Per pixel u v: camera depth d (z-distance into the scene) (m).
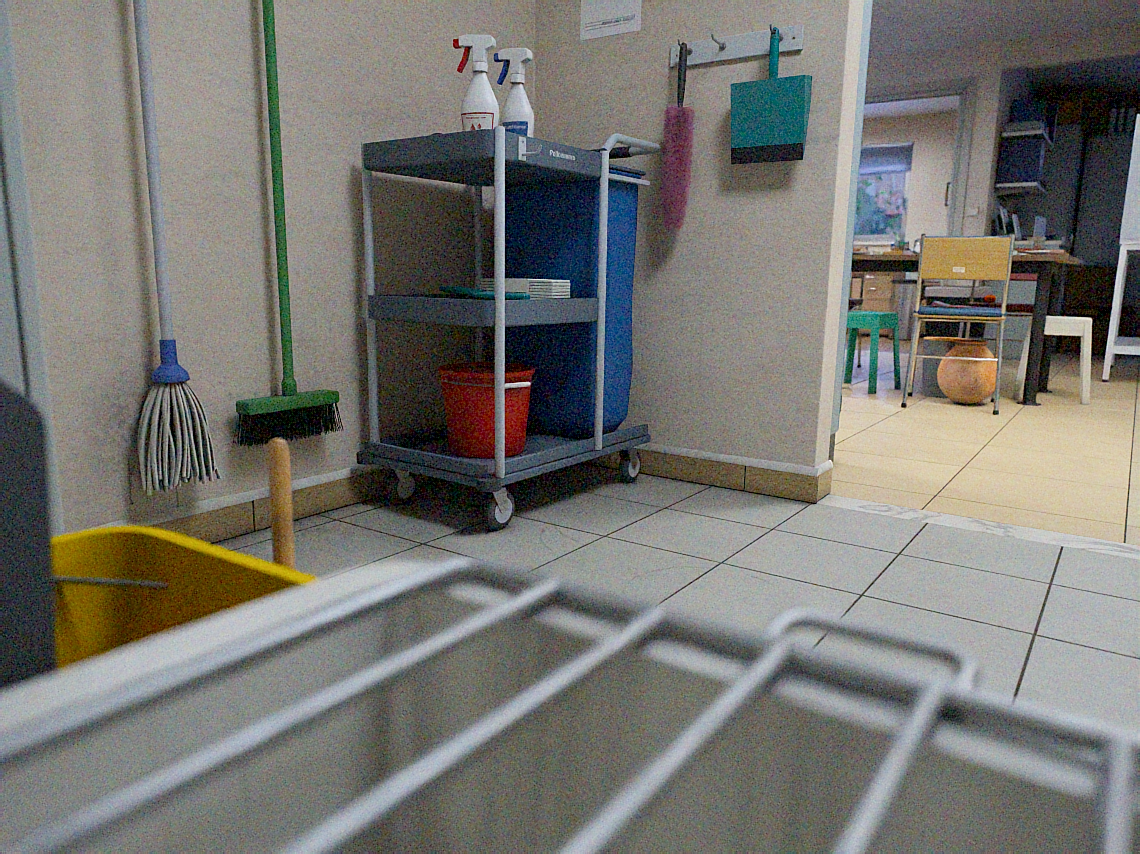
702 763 0.363
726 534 1.963
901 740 0.283
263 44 1.795
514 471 1.922
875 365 4.382
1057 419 3.689
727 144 2.240
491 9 2.371
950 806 0.304
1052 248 6.204
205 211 1.732
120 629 0.777
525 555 1.792
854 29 2.064
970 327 5.581
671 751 0.273
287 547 0.893
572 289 2.221
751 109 2.113
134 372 1.650
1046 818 0.286
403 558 1.761
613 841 0.236
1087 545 1.926
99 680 0.340
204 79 1.696
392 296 1.969
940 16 5.522
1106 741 0.289
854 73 2.106
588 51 2.443
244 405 1.787
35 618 0.469
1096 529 2.052
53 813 0.321
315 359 2.011
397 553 1.797
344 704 0.310
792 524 2.051
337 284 2.039
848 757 0.325
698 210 2.317
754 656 0.372
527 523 2.022
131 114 1.585
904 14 5.493
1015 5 5.274
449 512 2.103
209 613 0.721
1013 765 0.292
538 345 2.319
